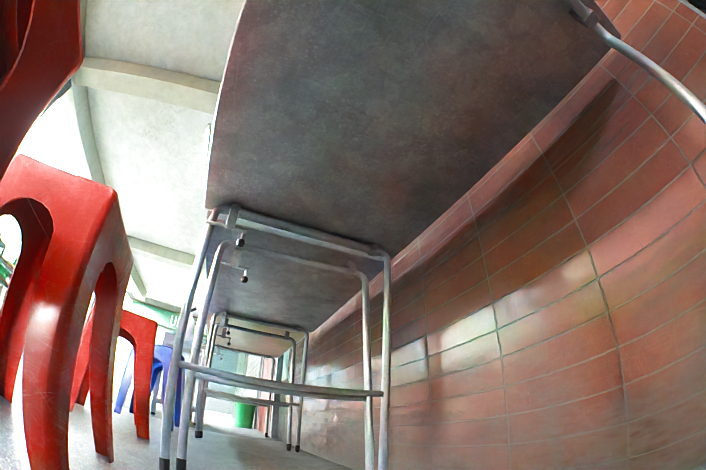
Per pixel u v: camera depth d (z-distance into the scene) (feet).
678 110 0.845
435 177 2.244
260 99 1.704
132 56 8.227
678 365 0.679
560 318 1.424
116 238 1.346
